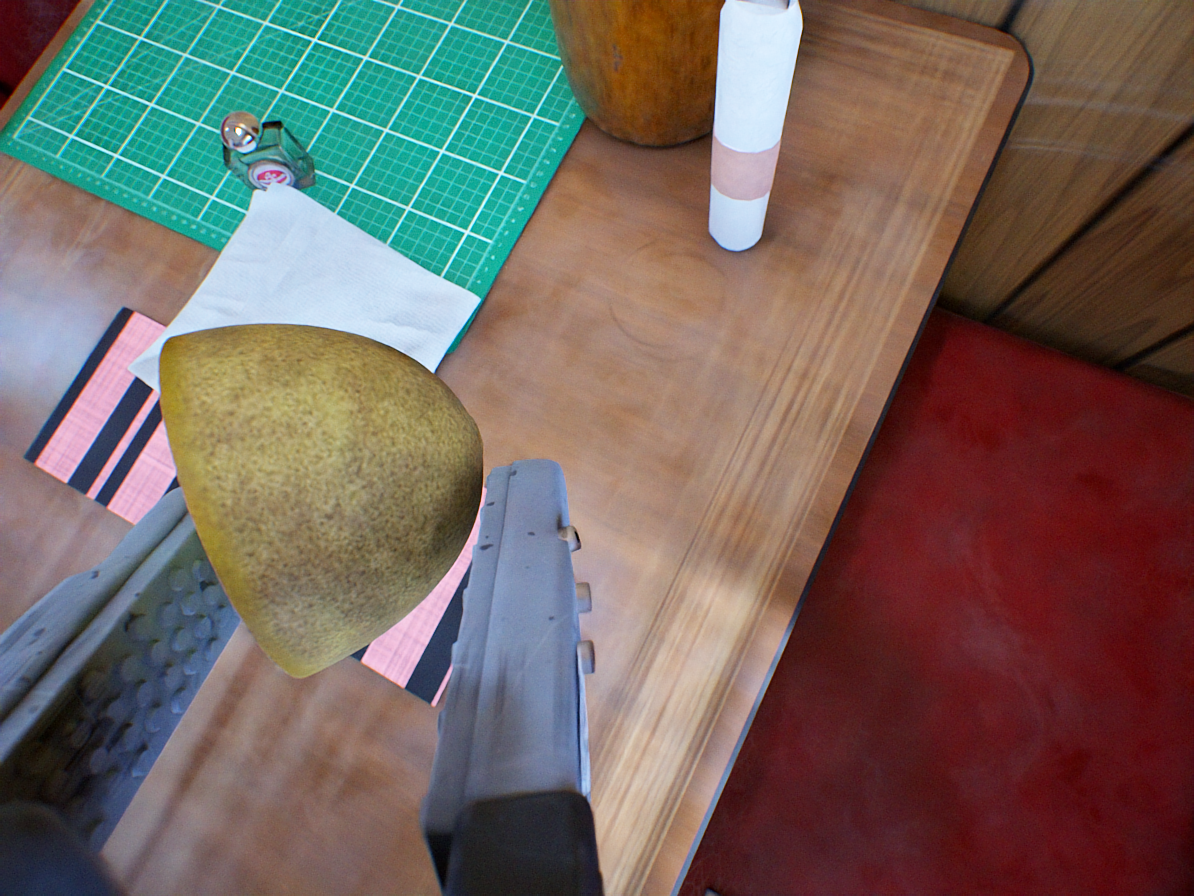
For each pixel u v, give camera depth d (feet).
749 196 1.171
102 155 1.682
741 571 1.226
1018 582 2.033
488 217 1.475
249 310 1.503
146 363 1.492
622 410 1.334
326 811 1.230
